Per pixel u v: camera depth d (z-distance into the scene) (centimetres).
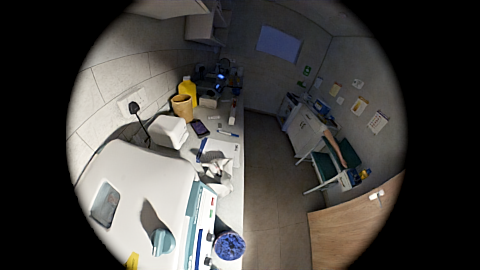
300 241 69.1
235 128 64.6
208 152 47.7
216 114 71.8
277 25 108.8
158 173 14.3
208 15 36.5
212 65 144.8
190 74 82.5
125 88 22.9
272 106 247.4
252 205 104.4
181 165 16.9
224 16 72.0
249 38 136.2
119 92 20.5
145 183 12.1
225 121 67.8
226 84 123.1
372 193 28.2
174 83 61.6
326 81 142.1
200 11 20.8
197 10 19.6
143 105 34.0
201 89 85.7
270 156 165.8
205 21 39.9
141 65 26.7
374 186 40.6
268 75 190.8
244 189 118.3
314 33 100.7
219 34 91.9
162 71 43.6
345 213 46.5
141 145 30.3
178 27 35.4
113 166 10.8
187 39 51.0
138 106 28.9
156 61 35.1
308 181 139.2
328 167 104.8
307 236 73.0
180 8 15.5
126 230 5.2
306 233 76.4
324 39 102.2
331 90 132.1
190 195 14.6
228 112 76.7
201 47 81.4
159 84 45.5
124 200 8.2
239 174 42.8
